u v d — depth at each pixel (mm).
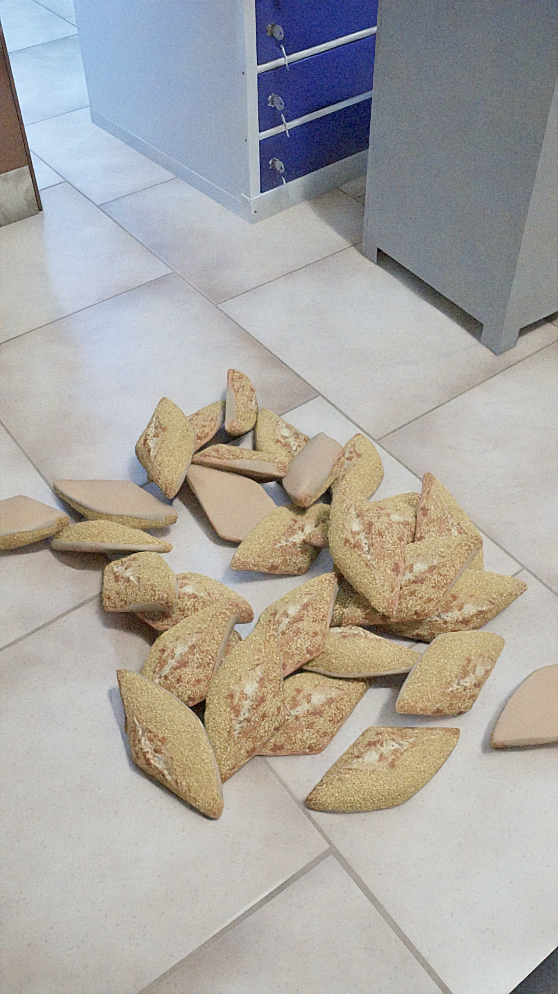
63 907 669
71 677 805
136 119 1438
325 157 1342
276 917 663
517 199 964
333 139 1331
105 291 1212
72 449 1004
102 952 647
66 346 1131
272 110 1223
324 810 712
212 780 707
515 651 817
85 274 1240
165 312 1177
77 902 671
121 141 1512
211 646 748
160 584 773
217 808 705
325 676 772
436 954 644
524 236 981
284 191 1326
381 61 1053
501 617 843
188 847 699
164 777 712
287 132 1234
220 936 655
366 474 911
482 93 940
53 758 751
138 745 721
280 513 870
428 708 739
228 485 910
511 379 1077
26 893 676
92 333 1149
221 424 977
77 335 1147
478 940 650
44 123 1564
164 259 1263
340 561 797
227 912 665
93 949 648
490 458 986
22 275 1241
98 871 687
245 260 1258
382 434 1015
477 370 1089
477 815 713
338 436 1013
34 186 1325
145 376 1089
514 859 689
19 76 1705
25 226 1329
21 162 1289
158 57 1300
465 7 908
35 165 1459
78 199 1382
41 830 709
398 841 700
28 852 697
